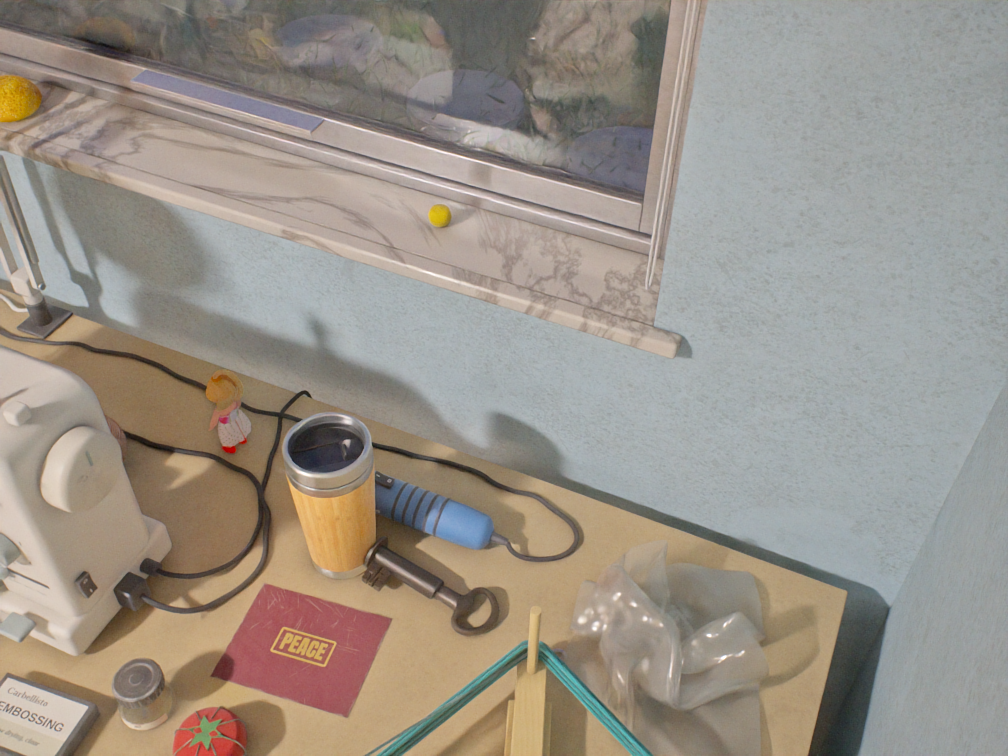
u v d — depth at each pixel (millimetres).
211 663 985
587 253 1061
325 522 975
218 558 1070
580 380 1077
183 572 1057
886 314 868
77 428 864
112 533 965
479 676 909
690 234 898
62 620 959
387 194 1130
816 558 1103
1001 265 797
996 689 573
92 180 1204
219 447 1178
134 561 1011
